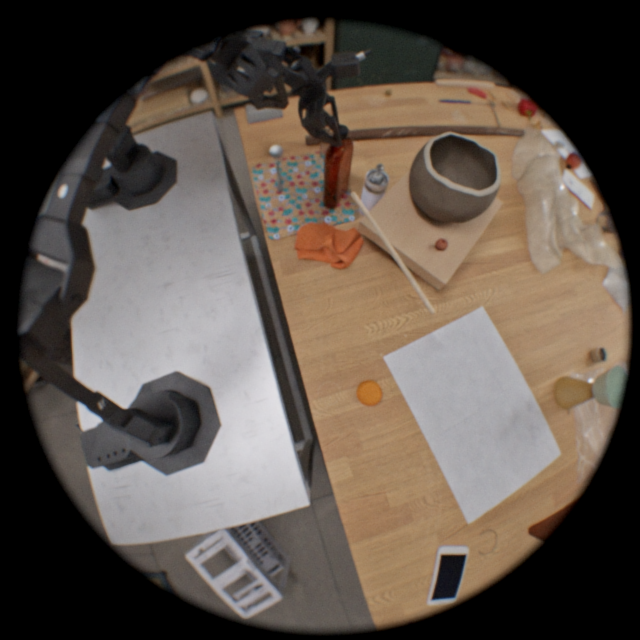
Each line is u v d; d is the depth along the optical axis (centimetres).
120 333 59.2
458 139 53.1
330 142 52.5
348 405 59.3
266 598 110.6
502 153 80.6
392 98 85.9
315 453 129.9
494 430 58.2
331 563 116.4
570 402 56.6
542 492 54.4
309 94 44.1
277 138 79.3
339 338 63.2
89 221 67.3
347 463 56.2
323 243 66.3
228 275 63.4
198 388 55.7
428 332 64.0
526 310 66.1
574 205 76.5
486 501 54.1
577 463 55.6
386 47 156.1
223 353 58.6
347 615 108.7
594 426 58.3
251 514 50.3
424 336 63.7
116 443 48.0
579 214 75.6
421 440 57.6
